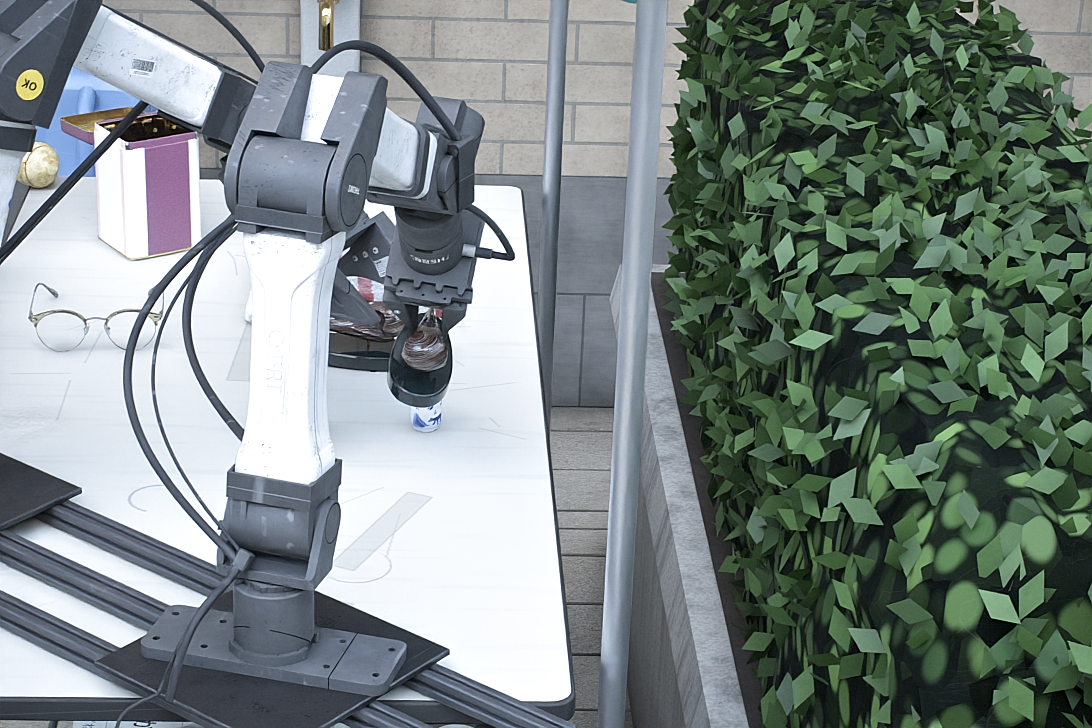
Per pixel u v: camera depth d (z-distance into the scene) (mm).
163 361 2474
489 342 2549
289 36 3886
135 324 1856
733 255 2803
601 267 4067
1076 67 3961
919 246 2265
